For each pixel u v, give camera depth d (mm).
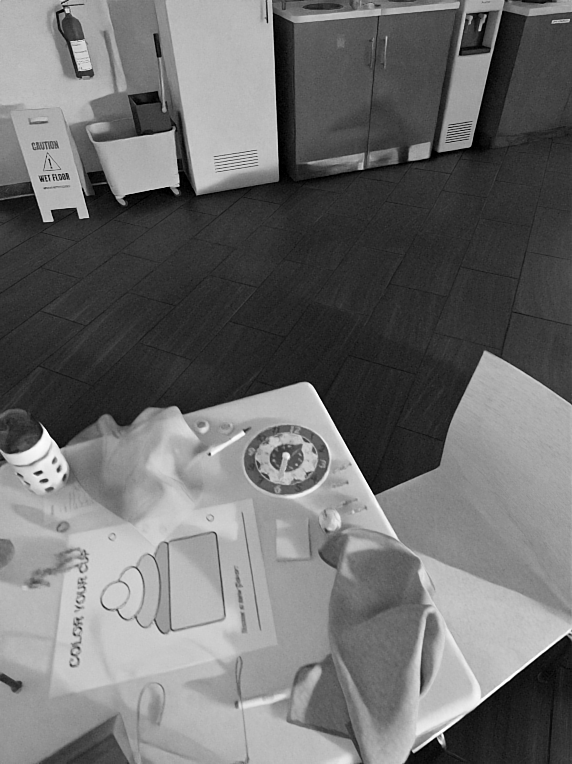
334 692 579
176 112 3224
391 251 2760
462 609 945
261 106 3080
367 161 3530
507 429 975
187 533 730
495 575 1002
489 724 1184
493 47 3359
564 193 3245
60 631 635
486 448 1026
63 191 3026
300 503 763
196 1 2617
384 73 3160
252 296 2475
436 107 3439
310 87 3059
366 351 2160
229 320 2340
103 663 607
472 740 1162
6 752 546
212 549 711
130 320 2353
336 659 592
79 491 786
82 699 581
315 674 584
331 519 707
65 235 2967
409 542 1045
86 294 2516
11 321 2366
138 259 2752
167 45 2871
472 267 2626
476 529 1079
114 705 576
